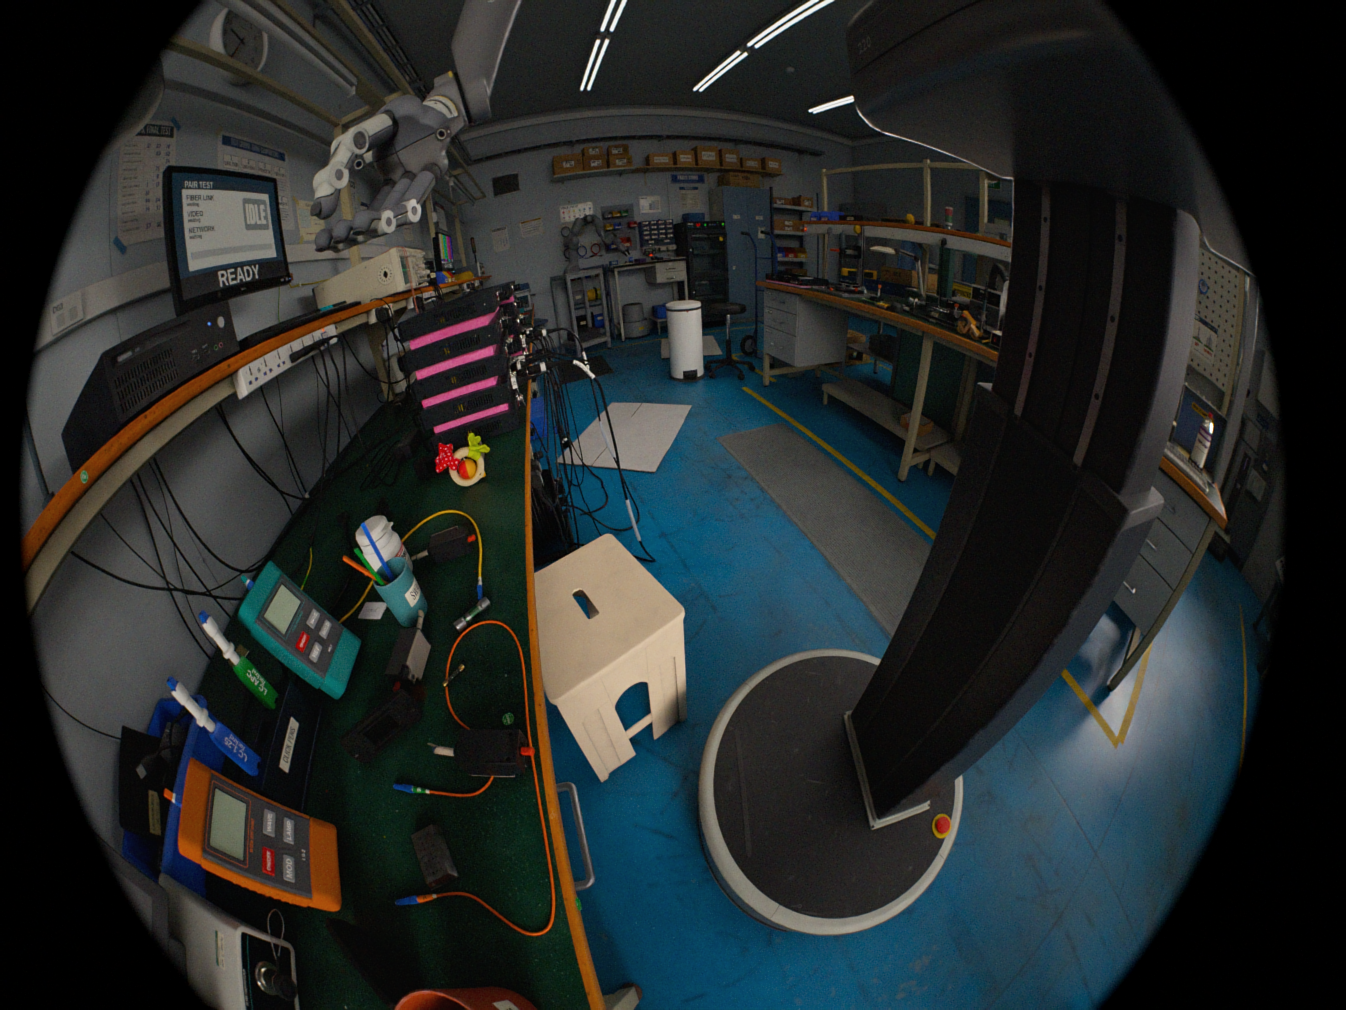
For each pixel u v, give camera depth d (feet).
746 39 6.386
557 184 12.608
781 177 14.723
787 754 2.094
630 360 12.696
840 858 1.492
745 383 9.888
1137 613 1.562
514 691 1.134
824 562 4.566
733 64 7.739
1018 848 1.386
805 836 1.653
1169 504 1.151
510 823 0.791
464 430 2.706
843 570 4.397
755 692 2.493
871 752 1.792
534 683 1.160
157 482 0.858
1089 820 1.071
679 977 1.485
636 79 9.173
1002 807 1.756
